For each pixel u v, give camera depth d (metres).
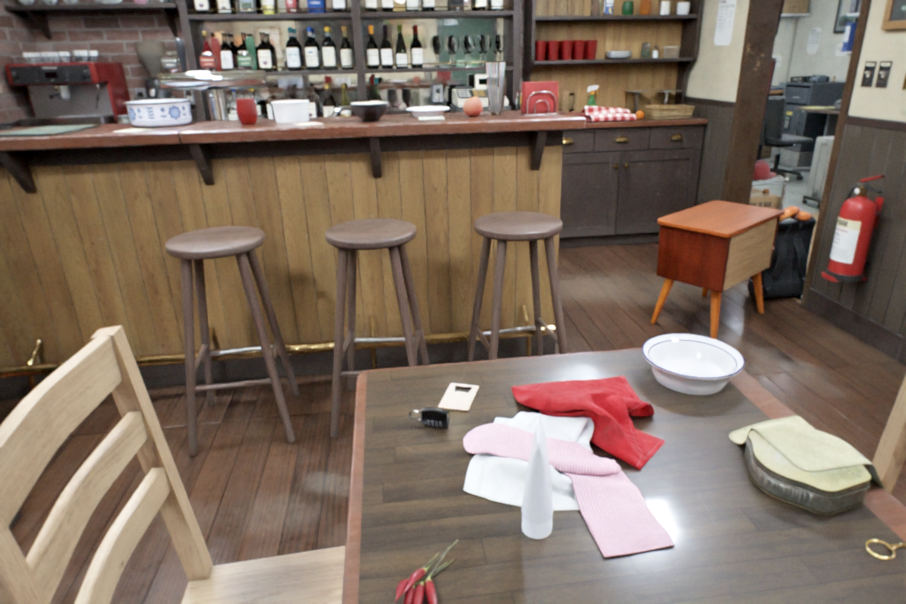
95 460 0.836
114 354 0.911
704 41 4.213
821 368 2.706
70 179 2.313
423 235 2.586
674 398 1.077
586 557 0.740
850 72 2.911
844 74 7.089
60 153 2.267
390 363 2.782
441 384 1.139
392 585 0.706
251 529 1.841
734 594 0.686
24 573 0.630
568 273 3.952
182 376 2.666
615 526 0.782
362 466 0.916
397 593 0.668
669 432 0.981
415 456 0.934
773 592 0.687
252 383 2.172
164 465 0.996
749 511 0.809
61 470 2.130
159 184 2.364
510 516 0.808
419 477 0.887
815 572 0.713
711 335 2.955
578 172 4.242
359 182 2.466
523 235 2.081
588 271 3.980
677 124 4.177
